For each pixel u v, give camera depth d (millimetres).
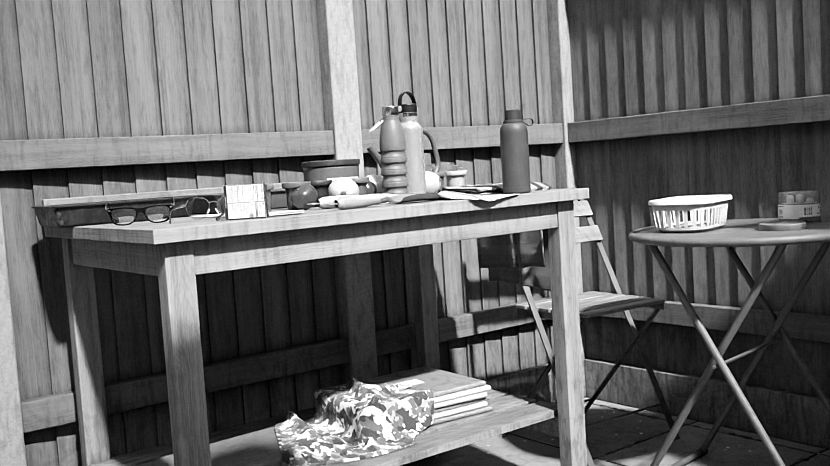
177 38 2506
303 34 2747
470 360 3174
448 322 3059
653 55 3094
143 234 1707
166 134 2485
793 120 2670
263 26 2668
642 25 3113
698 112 2924
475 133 3119
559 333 2403
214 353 2582
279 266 2713
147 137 2412
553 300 2409
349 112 2788
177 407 1734
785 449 2734
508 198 2214
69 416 2300
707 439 2691
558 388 2425
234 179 2613
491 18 3213
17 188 2257
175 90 2503
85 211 2052
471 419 2427
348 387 2481
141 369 2459
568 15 3374
